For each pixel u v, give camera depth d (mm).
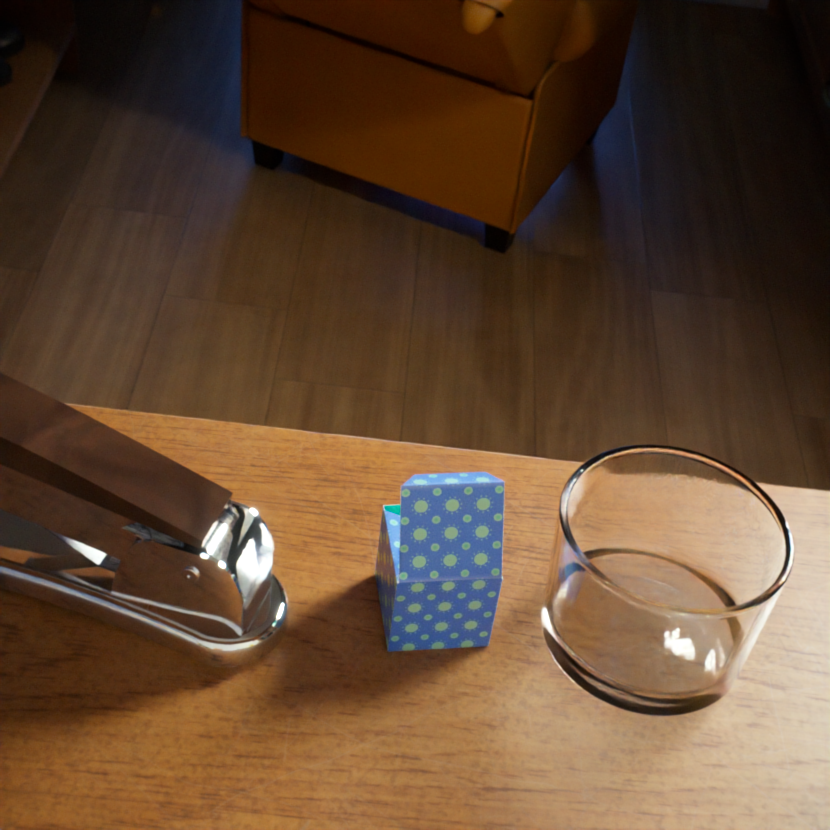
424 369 2045
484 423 1969
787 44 2943
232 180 2365
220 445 579
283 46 2212
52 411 478
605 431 1983
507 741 484
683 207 2444
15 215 2223
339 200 2354
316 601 522
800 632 536
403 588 485
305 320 2103
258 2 2166
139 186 2321
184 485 478
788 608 544
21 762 460
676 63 2839
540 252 2300
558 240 2331
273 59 2235
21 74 2351
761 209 2462
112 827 446
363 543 546
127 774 460
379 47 2224
